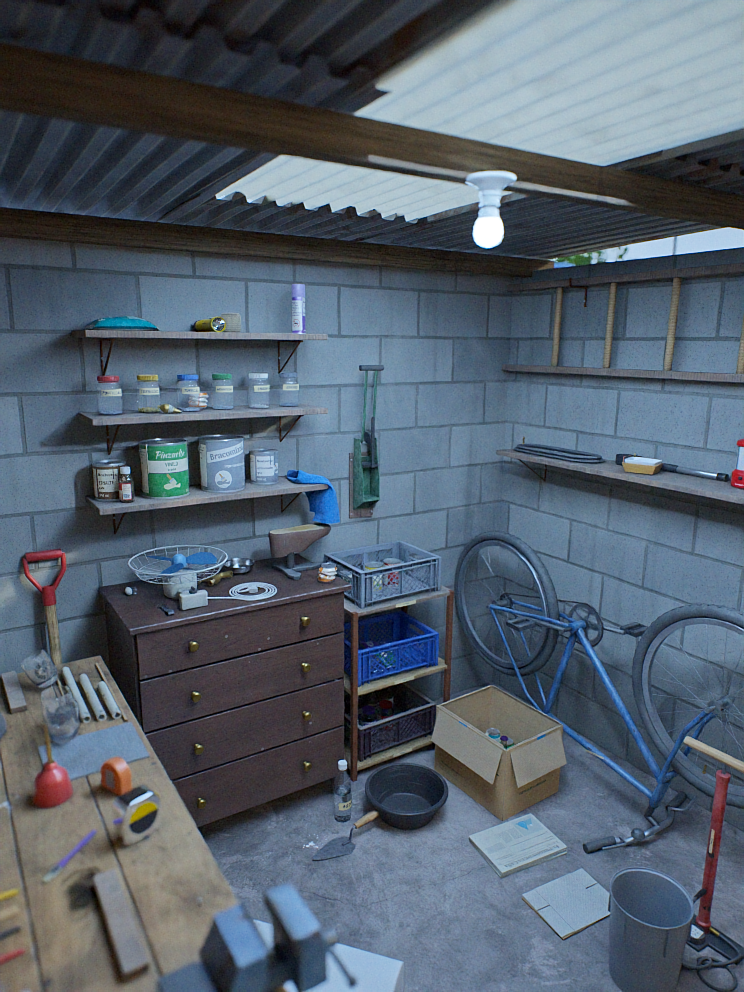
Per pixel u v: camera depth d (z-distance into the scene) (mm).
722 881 2343
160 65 1125
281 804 2713
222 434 2649
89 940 1074
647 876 2032
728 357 2433
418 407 3118
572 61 1124
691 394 2567
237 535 2763
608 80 1226
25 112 1056
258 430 2725
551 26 1030
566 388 3068
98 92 1068
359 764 2875
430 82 1251
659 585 2774
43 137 1473
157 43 1058
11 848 1266
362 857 2438
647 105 1341
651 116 1414
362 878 2342
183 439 2461
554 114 1372
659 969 1868
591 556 3052
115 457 2453
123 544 2527
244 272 2575
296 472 2667
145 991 990
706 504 2564
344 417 2922
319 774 2658
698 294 2501
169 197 2015
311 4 1010
